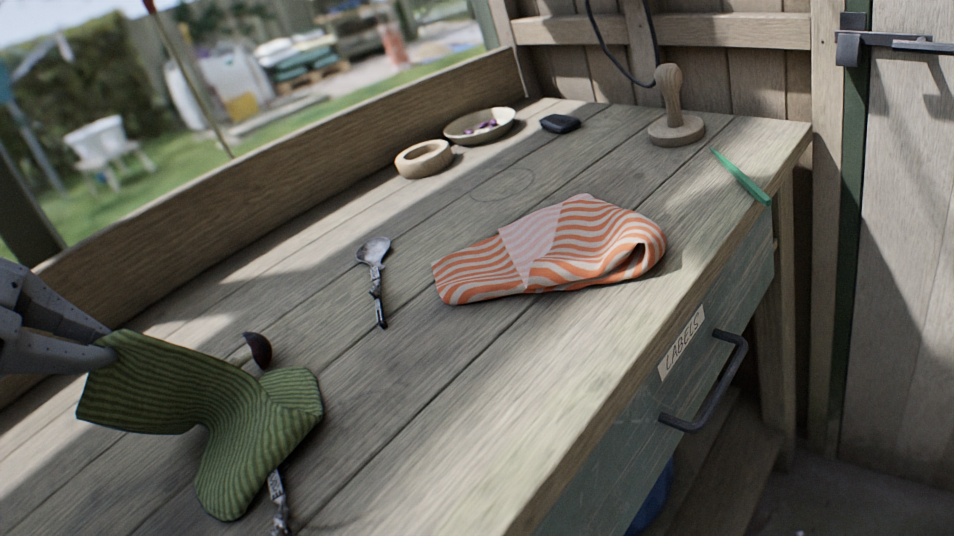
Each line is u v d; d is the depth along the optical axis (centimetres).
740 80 69.1
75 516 17.4
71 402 25.2
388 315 35.7
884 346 79.7
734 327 49.7
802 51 62.9
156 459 22.4
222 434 23.9
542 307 35.9
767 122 64.6
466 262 41.4
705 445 92.3
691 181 51.8
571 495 27.3
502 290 36.4
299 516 20.8
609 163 57.3
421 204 52.0
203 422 24.2
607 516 31.4
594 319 34.5
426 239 45.4
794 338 84.8
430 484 23.2
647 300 36.0
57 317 16.2
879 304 75.4
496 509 22.2
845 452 101.9
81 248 30.3
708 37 64.3
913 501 94.8
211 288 39.4
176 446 23.5
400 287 38.9
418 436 26.0
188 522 19.2
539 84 87.2
